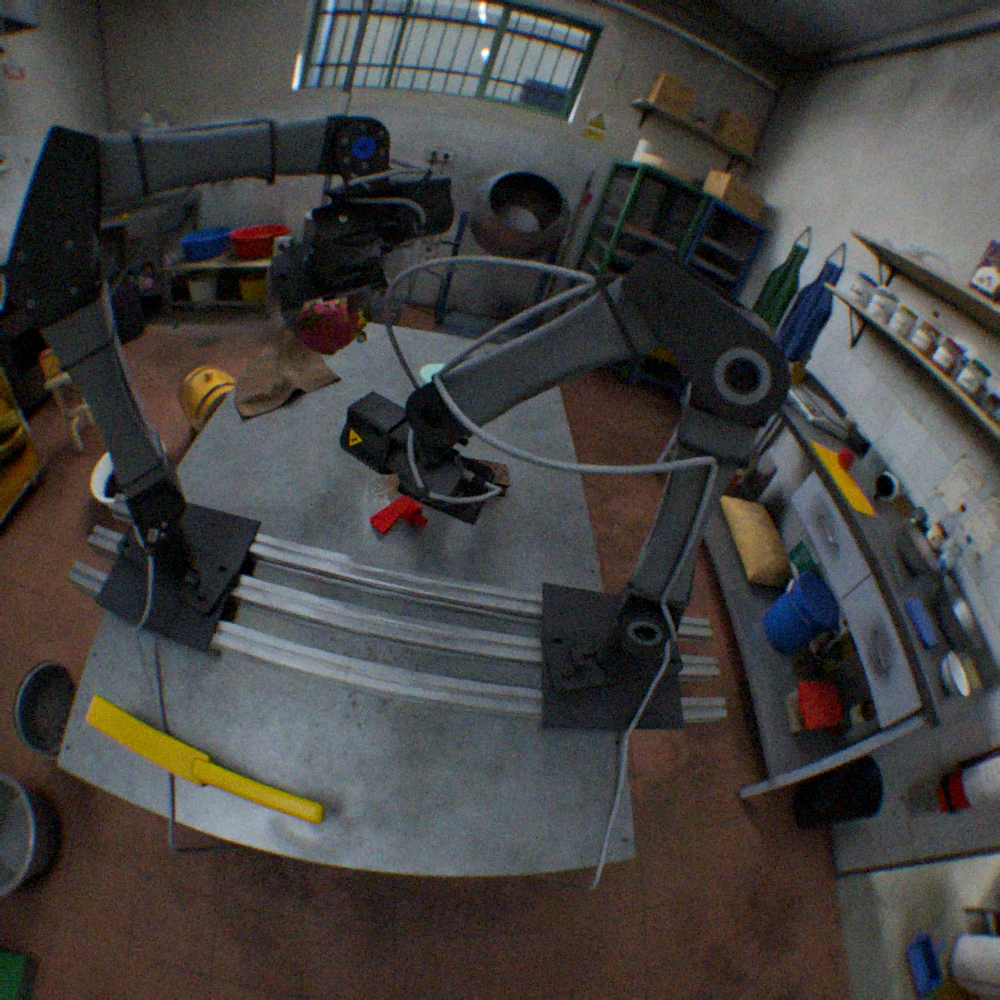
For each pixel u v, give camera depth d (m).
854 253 1.290
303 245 0.354
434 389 0.345
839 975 0.558
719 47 1.261
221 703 0.365
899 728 0.633
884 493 1.094
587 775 0.424
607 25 1.281
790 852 0.975
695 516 0.306
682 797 1.127
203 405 1.340
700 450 0.269
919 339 0.903
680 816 1.077
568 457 0.802
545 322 3.200
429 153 2.089
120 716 0.260
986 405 0.699
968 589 0.787
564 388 2.648
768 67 1.279
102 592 0.349
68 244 0.119
